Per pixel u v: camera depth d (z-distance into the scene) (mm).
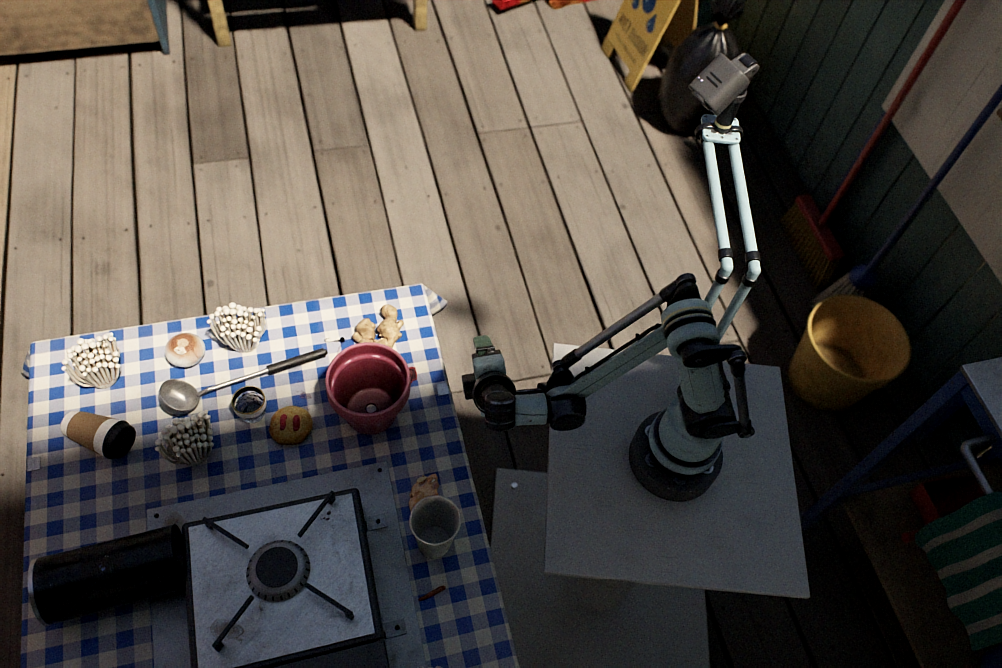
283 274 2523
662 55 3265
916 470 2400
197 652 1174
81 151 2695
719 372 1230
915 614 1960
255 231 2598
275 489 1393
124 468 1389
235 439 1437
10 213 2540
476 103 3012
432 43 3160
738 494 1470
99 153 2698
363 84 3000
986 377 1580
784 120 3004
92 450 1365
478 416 2338
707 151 1389
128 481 1378
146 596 1229
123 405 1448
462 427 2315
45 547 1306
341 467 1430
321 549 1270
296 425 1436
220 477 1399
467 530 1394
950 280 2349
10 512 2058
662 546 1404
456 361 2428
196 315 2414
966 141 2024
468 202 2760
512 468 2265
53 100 2802
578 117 3029
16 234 2499
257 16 3131
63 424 1371
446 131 2923
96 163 2675
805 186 2945
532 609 2057
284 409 1454
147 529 1336
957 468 2201
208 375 1496
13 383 2242
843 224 2774
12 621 1925
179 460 1374
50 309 2375
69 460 1386
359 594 1241
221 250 2546
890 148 2496
